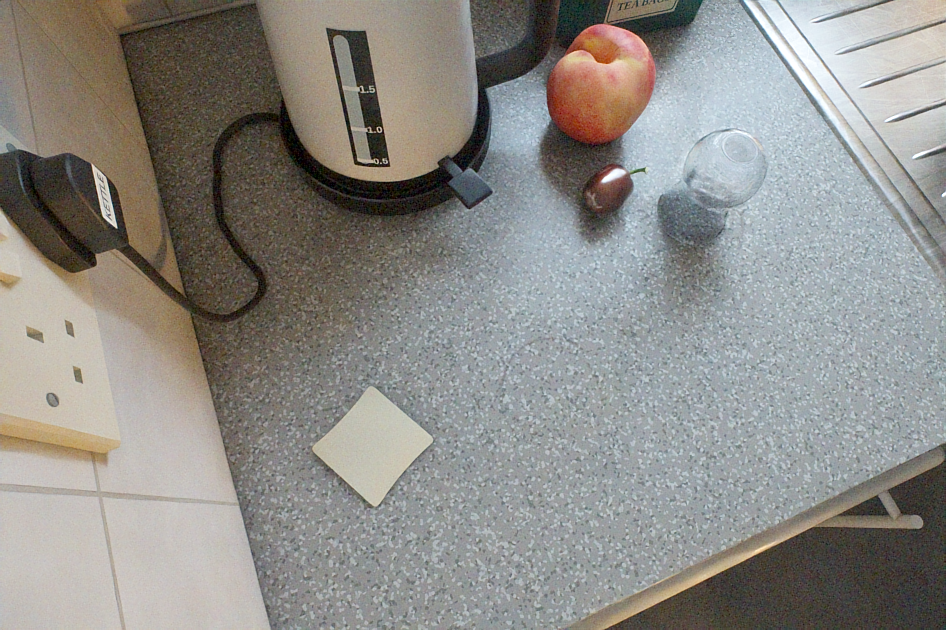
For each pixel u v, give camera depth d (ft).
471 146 1.521
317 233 1.456
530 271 1.454
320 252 1.438
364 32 1.017
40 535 0.613
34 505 0.621
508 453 1.291
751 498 1.288
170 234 1.425
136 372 0.972
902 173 1.622
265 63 1.634
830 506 1.501
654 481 1.289
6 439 0.616
